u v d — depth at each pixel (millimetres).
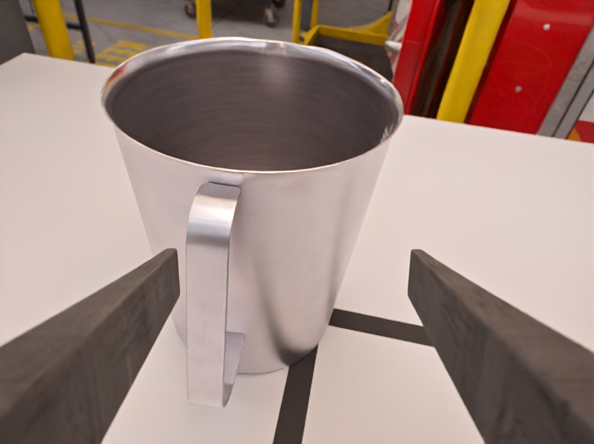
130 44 2881
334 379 284
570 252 397
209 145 295
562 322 335
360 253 374
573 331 330
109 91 201
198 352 180
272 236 187
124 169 436
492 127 864
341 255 228
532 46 758
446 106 676
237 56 266
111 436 247
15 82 555
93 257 346
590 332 330
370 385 283
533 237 408
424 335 315
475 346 90
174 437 250
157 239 215
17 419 60
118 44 2866
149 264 122
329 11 3808
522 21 737
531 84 797
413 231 401
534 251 394
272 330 244
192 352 180
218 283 163
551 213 439
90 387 81
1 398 61
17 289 318
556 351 75
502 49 771
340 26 3525
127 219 382
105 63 2629
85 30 2479
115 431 250
